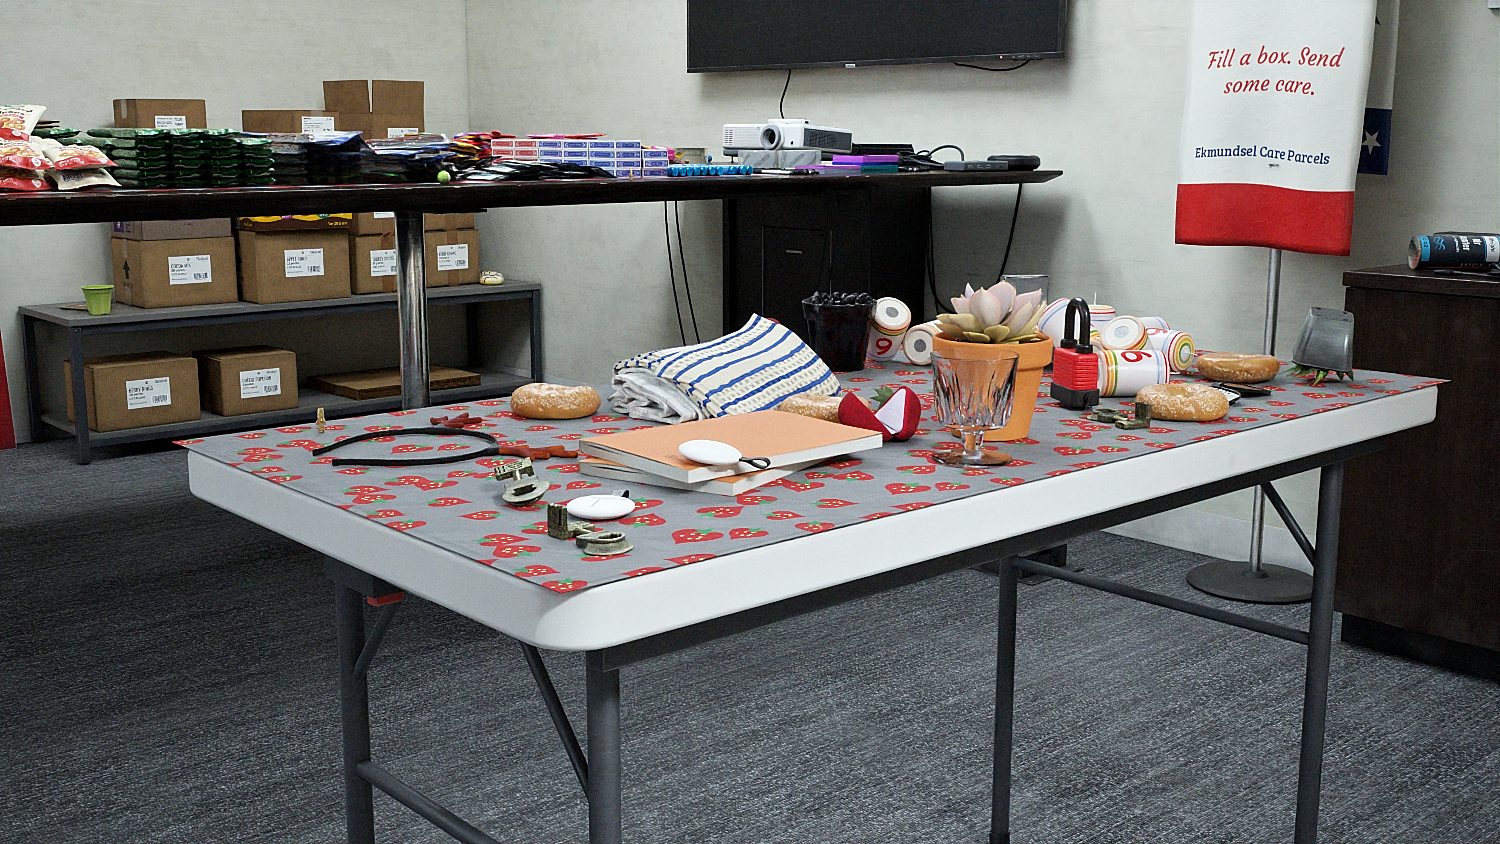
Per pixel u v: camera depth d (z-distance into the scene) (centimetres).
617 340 541.2
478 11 582.0
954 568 124.7
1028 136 396.7
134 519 403.1
